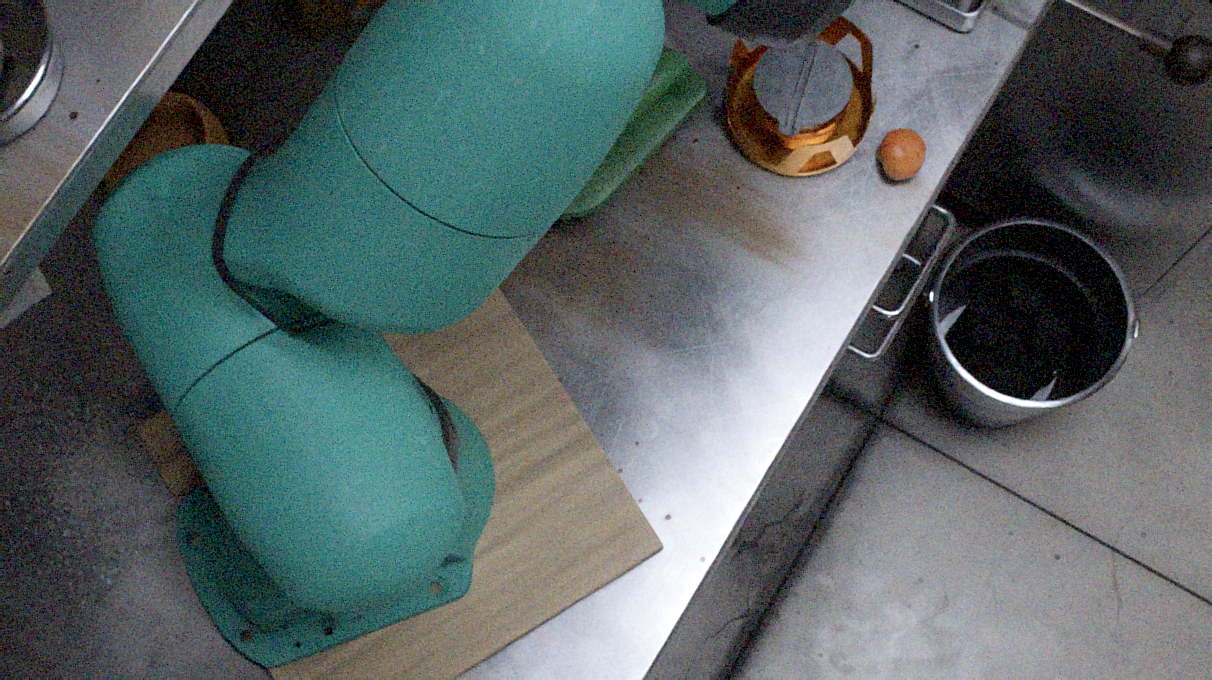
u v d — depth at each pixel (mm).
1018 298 1789
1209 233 1634
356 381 721
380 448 709
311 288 647
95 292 1155
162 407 1129
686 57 1186
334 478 699
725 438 1105
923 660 1856
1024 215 1842
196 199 716
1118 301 1739
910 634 1864
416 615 1063
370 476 703
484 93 564
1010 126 1665
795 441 1934
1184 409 1924
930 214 2006
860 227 1144
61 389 1136
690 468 1101
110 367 1139
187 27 718
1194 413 1922
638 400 1116
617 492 1081
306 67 1197
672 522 1091
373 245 620
